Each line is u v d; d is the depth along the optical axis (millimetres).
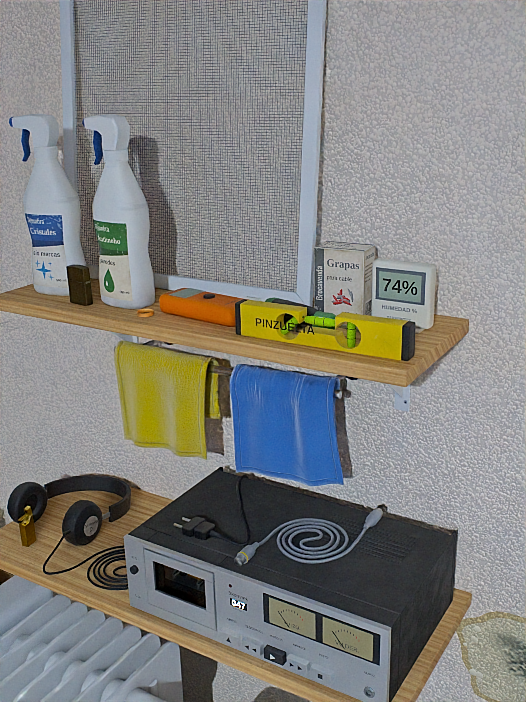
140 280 1111
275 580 1006
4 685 1175
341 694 988
